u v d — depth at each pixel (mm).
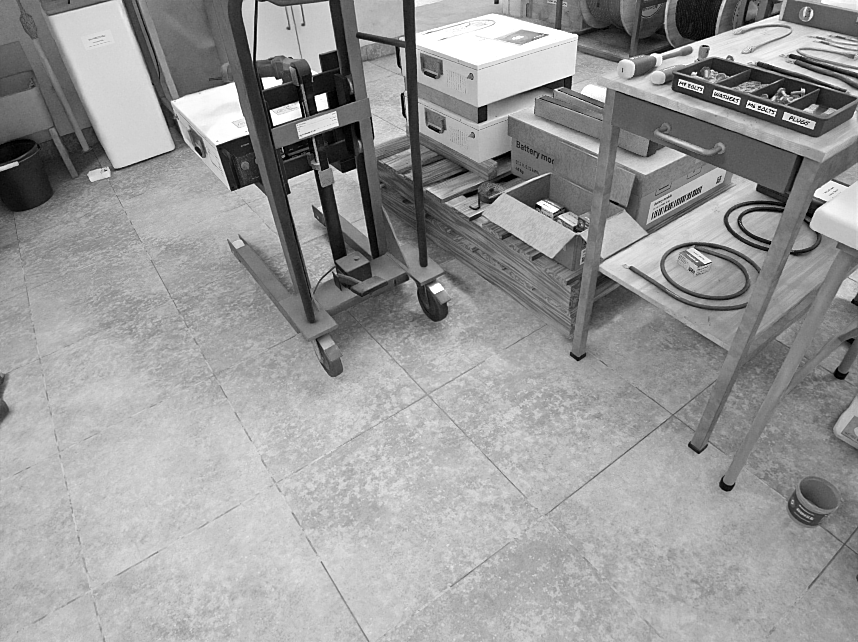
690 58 1097
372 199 1587
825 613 1019
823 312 869
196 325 1794
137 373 1649
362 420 1461
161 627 1096
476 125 1815
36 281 2057
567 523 1207
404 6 1141
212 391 1574
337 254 1633
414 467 1343
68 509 1314
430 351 1631
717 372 1490
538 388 1498
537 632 1046
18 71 2631
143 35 2787
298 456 1390
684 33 3046
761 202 1513
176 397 1566
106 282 2014
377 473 1338
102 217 2384
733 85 945
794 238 908
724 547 1136
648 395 1452
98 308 1901
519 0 4179
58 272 2090
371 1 3516
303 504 1289
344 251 1639
